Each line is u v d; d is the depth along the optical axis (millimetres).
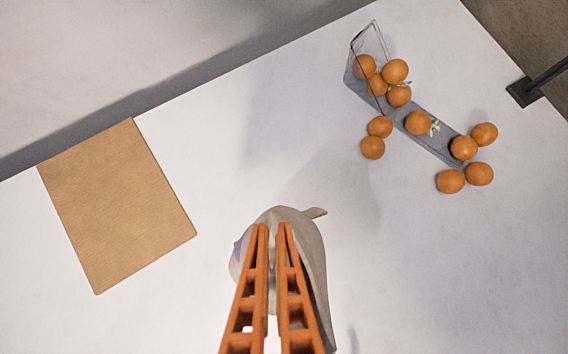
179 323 536
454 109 661
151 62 702
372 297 556
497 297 562
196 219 584
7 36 495
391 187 611
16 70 550
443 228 593
